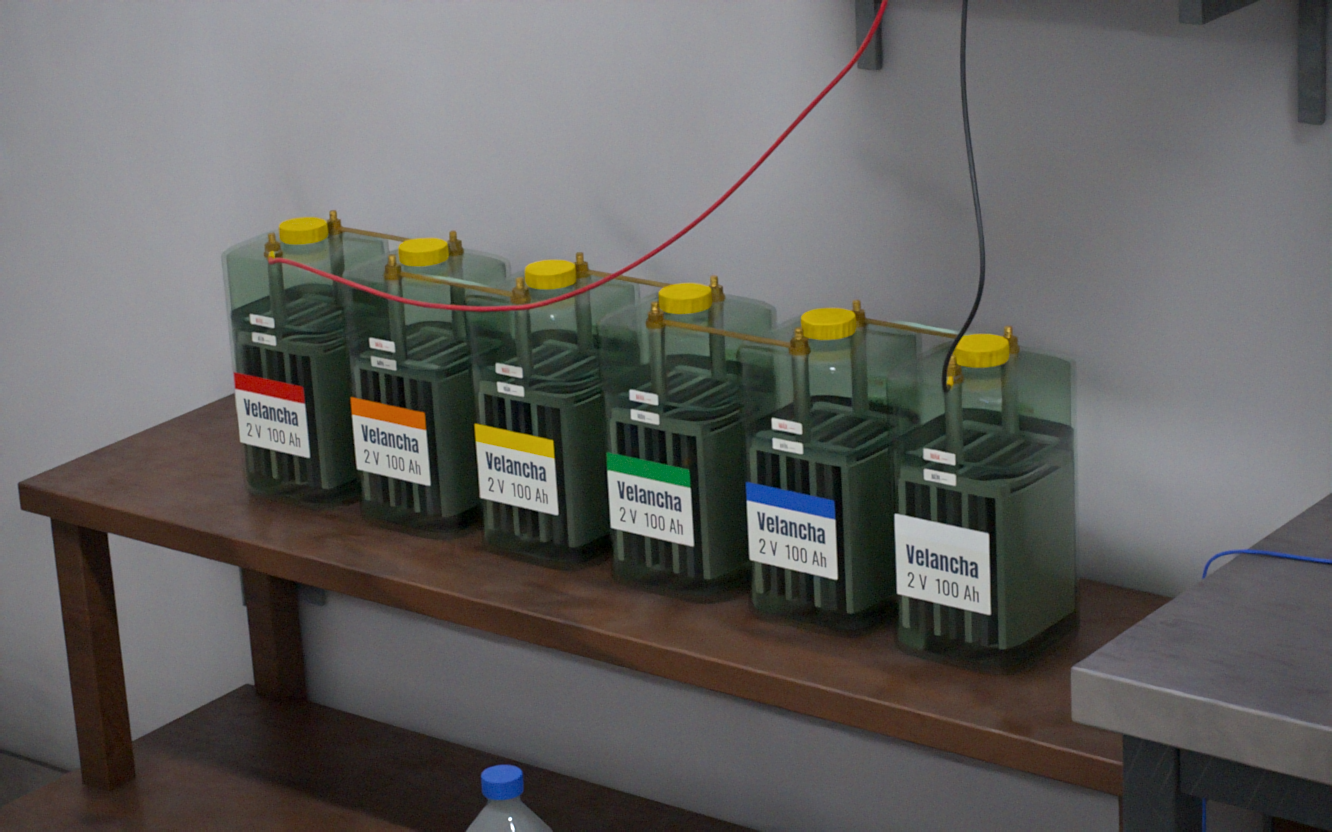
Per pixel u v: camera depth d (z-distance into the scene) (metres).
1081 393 2.905
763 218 3.062
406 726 3.557
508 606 2.967
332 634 3.585
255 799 3.372
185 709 3.772
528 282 3.013
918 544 2.773
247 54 3.405
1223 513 2.853
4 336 3.773
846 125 2.974
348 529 3.163
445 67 3.245
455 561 3.073
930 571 2.773
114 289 3.636
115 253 3.617
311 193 3.408
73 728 3.907
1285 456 2.799
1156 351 2.846
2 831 3.335
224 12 3.408
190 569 3.696
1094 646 2.815
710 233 3.105
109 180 3.589
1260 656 2.212
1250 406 2.806
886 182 2.966
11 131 3.662
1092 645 2.817
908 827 3.172
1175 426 2.857
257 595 3.564
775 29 2.991
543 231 3.231
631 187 3.147
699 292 2.924
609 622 2.920
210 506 3.241
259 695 3.610
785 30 2.984
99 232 3.623
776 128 3.023
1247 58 2.711
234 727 3.537
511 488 3.039
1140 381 2.865
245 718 3.557
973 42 2.867
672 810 3.297
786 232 3.051
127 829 3.324
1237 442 2.824
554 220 3.218
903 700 2.735
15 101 3.643
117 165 3.574
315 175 3.397
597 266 3.202
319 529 3.167
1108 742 2.640
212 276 3.534
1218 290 2.791
